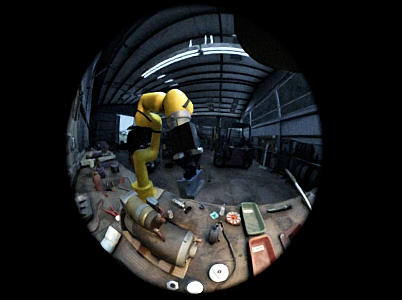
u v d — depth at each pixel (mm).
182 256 73
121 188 360
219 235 189
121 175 517
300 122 964
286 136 1998
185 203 396
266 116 3840
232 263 70
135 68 2475
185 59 2953
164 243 94
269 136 3552
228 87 5921
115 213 171
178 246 92
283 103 1872
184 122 201
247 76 3684
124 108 7640
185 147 203
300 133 1040
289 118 1608
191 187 199
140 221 101
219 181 2331
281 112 2193
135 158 322
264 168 3080
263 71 2223
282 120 2166
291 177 155
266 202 1055
